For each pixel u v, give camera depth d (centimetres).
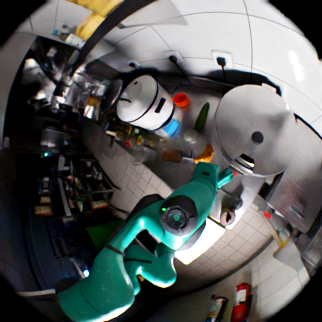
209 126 57.8
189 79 57.4
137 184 201.1
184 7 10.0
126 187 218.2
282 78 14.5
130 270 26.4
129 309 122.0
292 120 15.7
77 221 177.9
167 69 60.2
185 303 76.7
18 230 85.4
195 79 54.2
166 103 63.6
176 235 15.8
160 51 42.4
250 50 15.6
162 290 143.6
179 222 15.6
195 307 54.1
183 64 47.7
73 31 21.6
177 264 139.1
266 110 21.9
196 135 62.2
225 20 9.4
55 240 219.8
